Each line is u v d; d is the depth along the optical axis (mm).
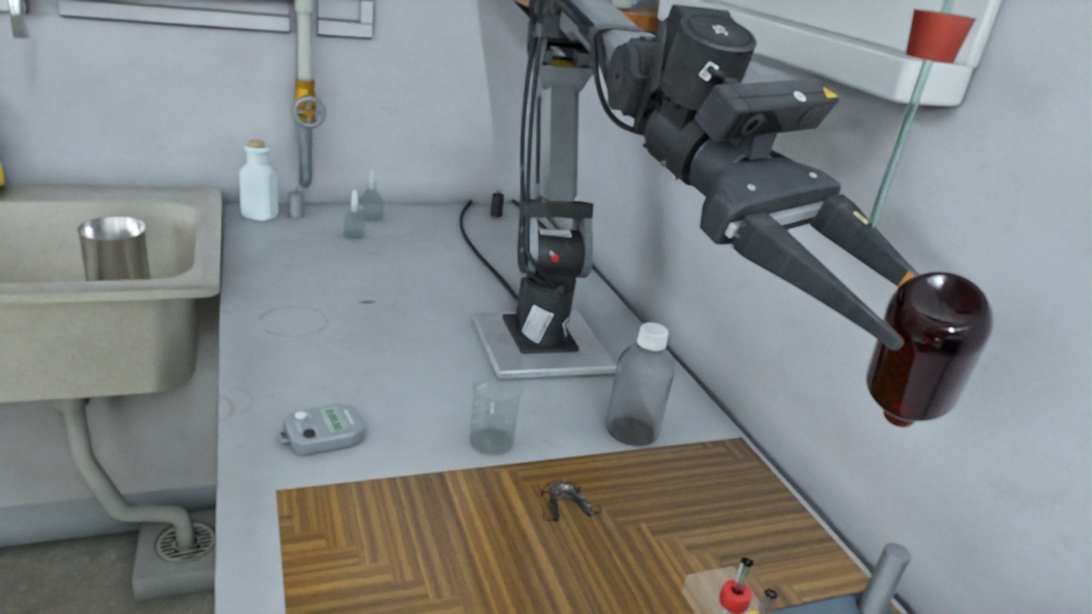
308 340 976
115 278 1173
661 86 605
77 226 1239
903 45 670
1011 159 593
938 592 677
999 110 601
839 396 780
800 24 803
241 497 716
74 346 1042
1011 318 600
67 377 1064
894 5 677
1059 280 562
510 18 1367
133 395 1480
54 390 1068
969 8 608
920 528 692
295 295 1078
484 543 702
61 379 1062
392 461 788
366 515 715
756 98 535
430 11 1319
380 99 1363
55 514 1548
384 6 1292
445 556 682
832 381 789
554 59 967
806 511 797
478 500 751
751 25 774
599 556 705
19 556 1529
